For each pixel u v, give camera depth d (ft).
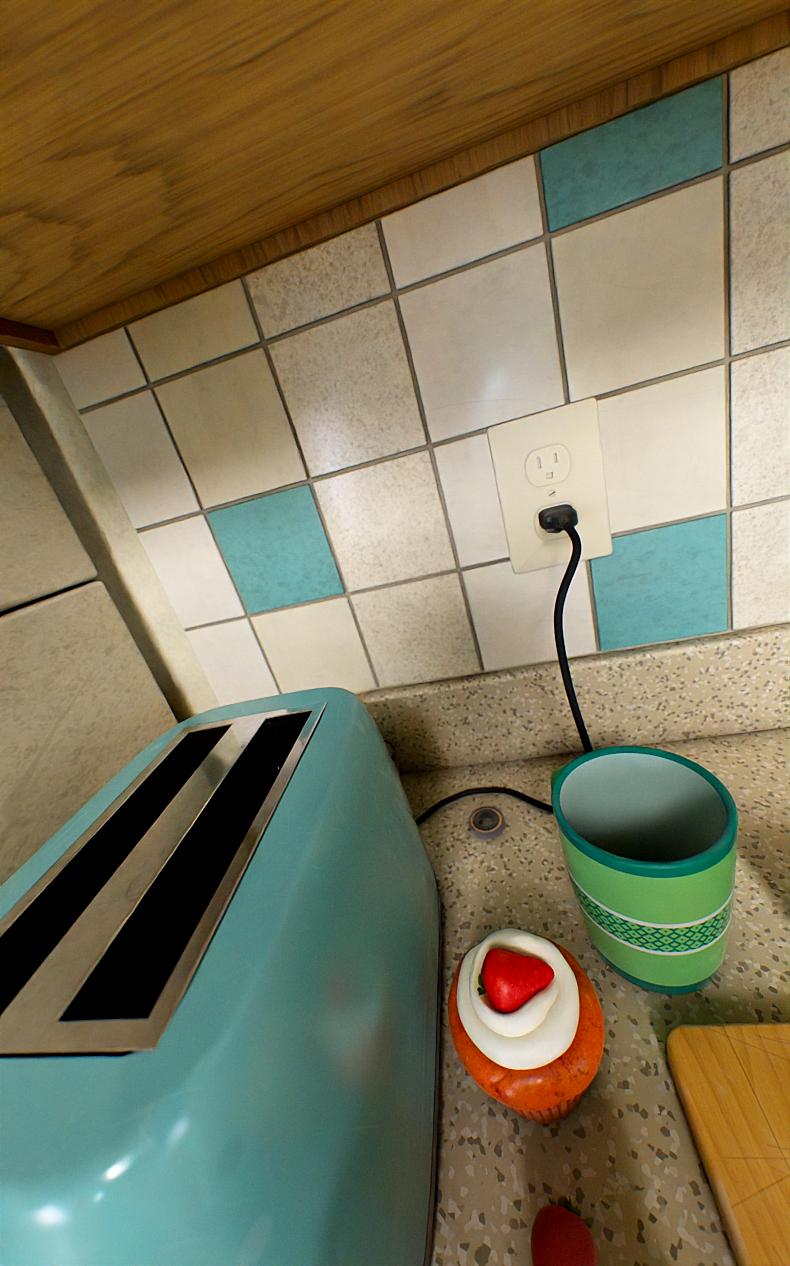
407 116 0.801
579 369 1.076
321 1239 0.429
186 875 0.635
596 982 0.866
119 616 1.435
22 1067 0.408
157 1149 0.340
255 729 0.889
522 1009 0.667
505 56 0.732
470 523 1.256
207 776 0.775
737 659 1.254
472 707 1.438
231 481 1.305
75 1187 0.326
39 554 1.221
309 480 1.282
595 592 1.284
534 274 1.017
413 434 1.186
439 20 0.638
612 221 0.962
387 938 0.691
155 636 1.586
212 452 1.279
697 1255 0.569
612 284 1.004
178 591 1.476
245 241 1.040
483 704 1.428
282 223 1.011
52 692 1.182
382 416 1.179
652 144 0.907
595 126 0.924
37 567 1.209
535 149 0.935
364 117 0.775
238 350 1.169
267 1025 0.420
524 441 1.141
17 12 0.491
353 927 0.594
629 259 0.983
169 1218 0.335
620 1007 0.821
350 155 0.858
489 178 0.963
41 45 0.529
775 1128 0.609
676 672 1.295
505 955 0.723
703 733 1.360
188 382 1.213
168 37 0.559
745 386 1.044
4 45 0.518
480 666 1.440
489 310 1.055
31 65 0.547
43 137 0.644
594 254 0.988
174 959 0.586
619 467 1.148
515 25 0.681
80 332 1.191
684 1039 0.715
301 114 0.731
